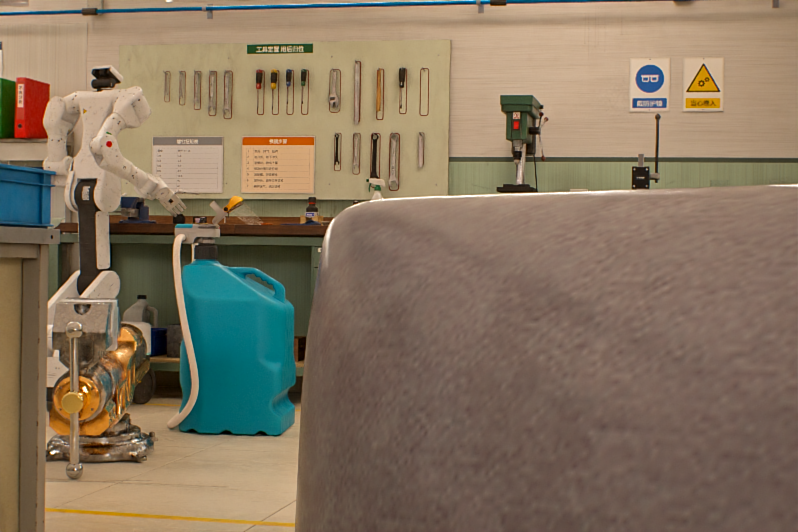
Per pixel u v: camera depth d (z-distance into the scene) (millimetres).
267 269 7246
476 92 7013
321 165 7147
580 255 369
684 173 6794
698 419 295
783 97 6694
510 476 335
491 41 6996
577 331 344
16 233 2689
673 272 337
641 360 320
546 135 6938
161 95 7332
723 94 6750
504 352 362
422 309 405
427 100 7029
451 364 378
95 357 4327
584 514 307
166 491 4084
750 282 316
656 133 6408
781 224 332
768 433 278
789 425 276
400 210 460
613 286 348
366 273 444
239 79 7241
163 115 7330
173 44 7318
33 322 2827
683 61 6790
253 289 5423
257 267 7257
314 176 7152
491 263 394
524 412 342
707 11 6770
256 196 7221
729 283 320
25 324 2831
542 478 324
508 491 333
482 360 367
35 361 2826
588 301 350
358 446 406
